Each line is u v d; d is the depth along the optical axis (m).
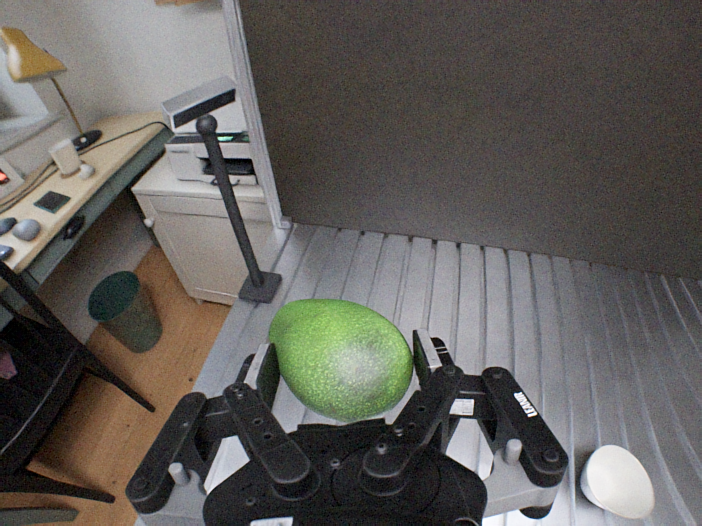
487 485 0.091
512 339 0.536
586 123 0.440
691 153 0.414
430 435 0.106
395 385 0.164
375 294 0.606
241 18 0.443
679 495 0.345
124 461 1.040
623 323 0.533
